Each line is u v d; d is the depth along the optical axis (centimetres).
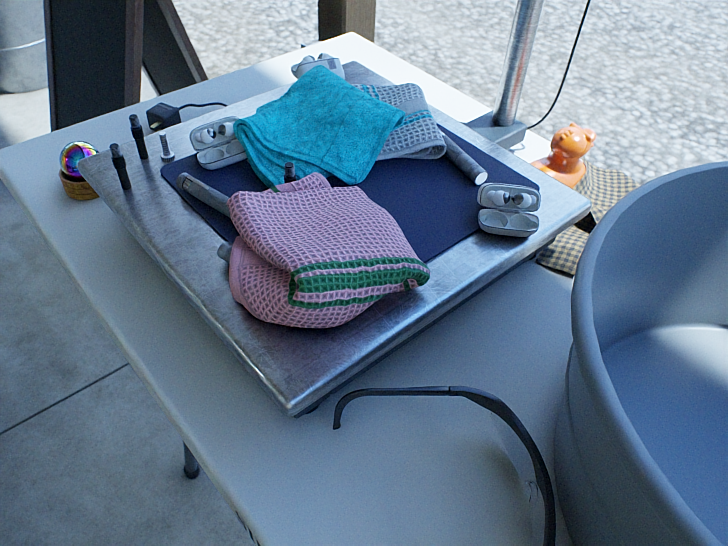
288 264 49.4
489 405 53.3
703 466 53.1
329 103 68.5
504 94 81.1
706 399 58.0
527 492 51.8
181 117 91.2
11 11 213.5
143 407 139.8
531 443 50.2
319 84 70.9
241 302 53.8
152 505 123.9
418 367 60.5
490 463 53.6
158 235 60.4
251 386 58.3
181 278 56.5
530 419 56.8
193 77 139.6
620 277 54.6
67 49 146.8
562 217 64.6
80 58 142.3
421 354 61.7
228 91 97.0
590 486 41.6
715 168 52.1
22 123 219.9
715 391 58.7
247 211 55.8
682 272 59.4
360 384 58.9
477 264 59.1
